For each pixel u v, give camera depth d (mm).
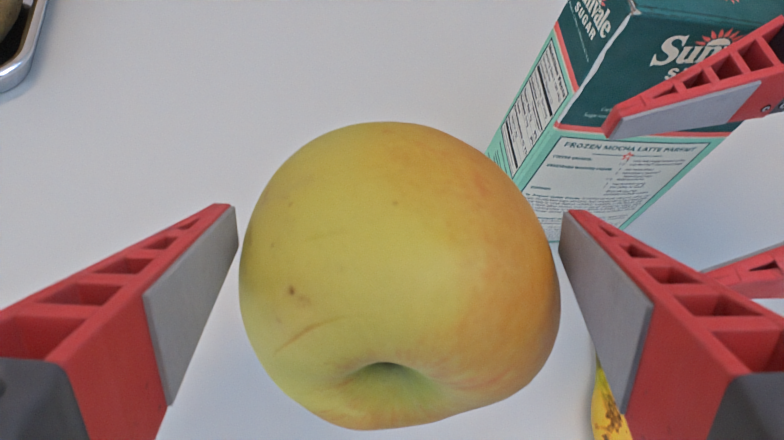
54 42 341
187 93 340
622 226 327
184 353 91
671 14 178
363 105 360
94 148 312
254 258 108
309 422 267
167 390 85
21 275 272
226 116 338
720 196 381
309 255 100
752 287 133
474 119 371
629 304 84
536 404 291
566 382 299
